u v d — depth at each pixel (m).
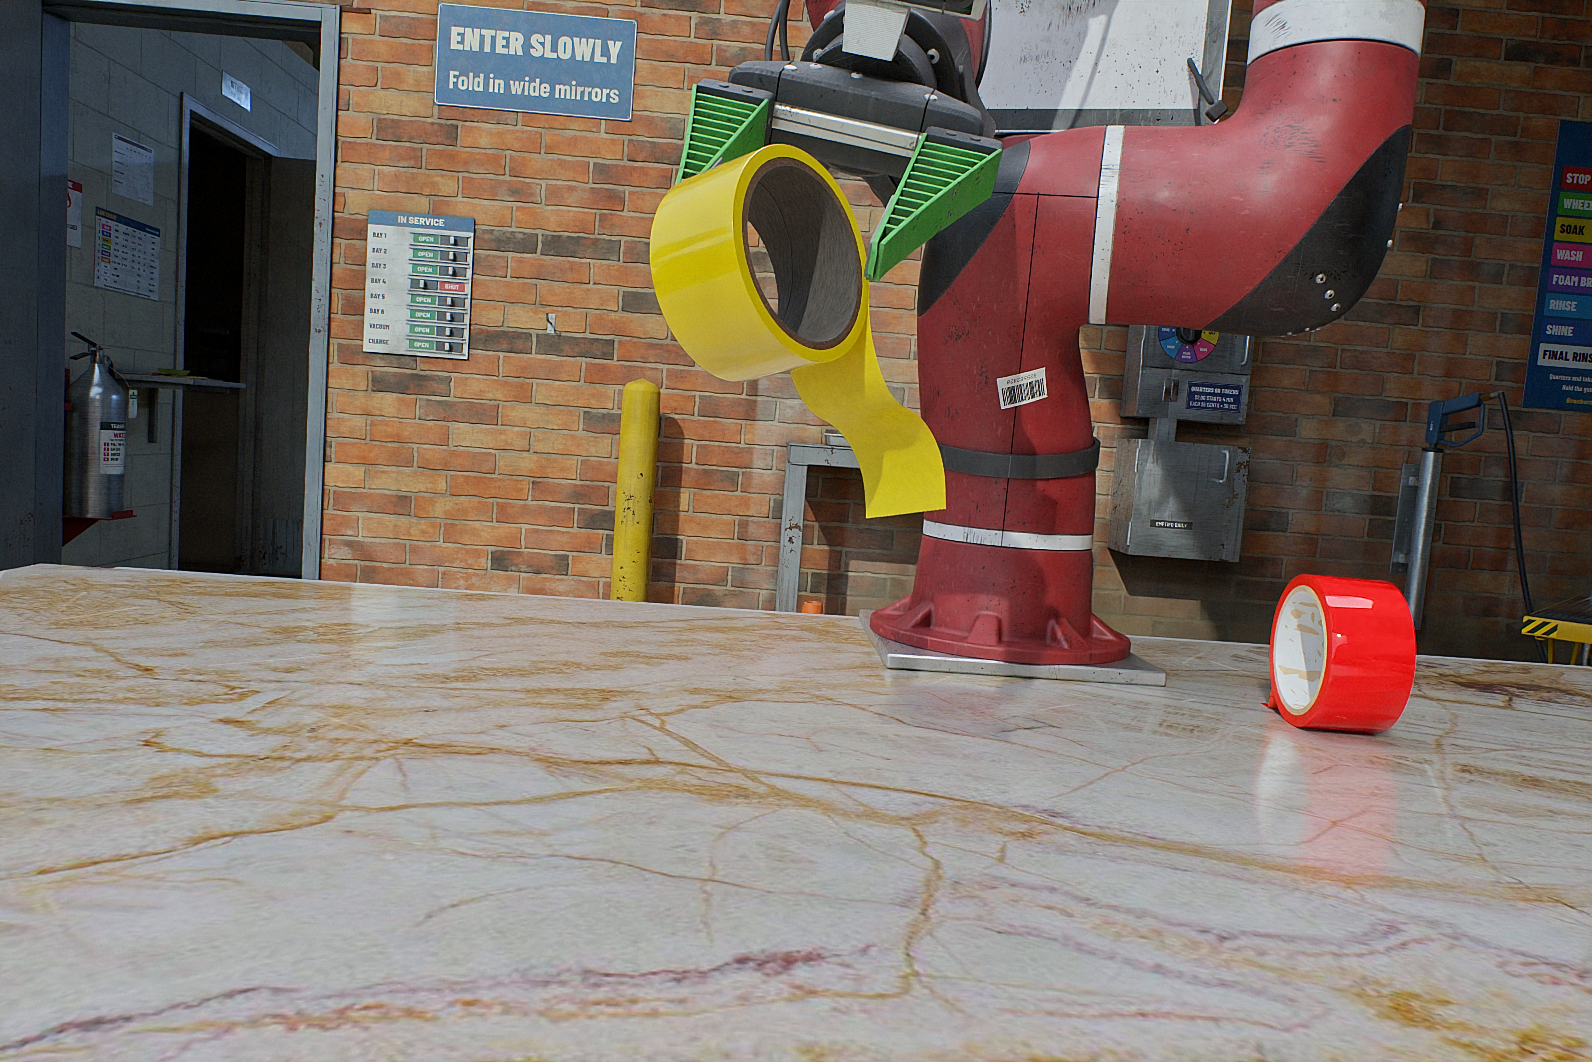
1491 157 3.562
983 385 0.837
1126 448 3.511
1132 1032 0.328
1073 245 0.754
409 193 3.460
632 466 3.345
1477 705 0.852
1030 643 0.851
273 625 0.810
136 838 0.413
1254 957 0.384
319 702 0.615
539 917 0.373
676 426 3.553
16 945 0.329
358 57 3.418
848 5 0.487
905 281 3.536
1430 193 3.566
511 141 3.456
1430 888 0.462
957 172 0.450
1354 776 0.625
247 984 0.317
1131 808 0.537
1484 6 3.518
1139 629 3.665
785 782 0.537
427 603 0.948
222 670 0.669
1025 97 0.865
